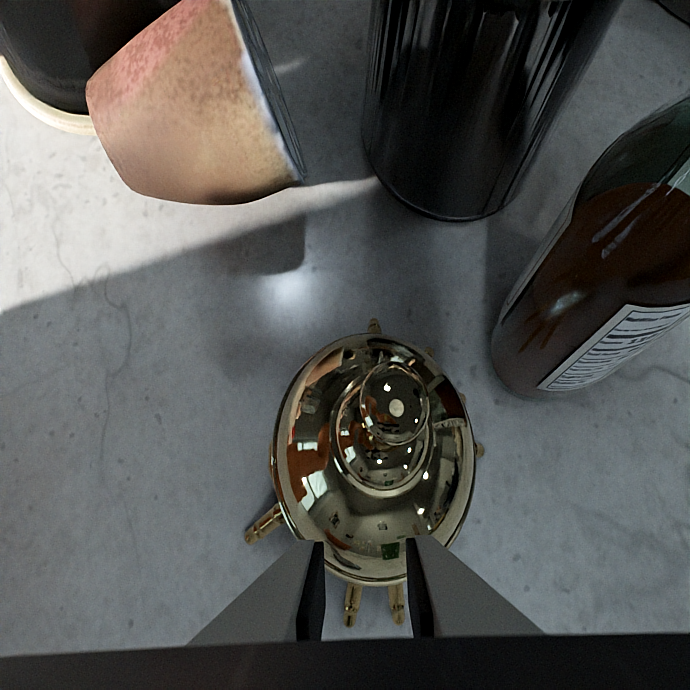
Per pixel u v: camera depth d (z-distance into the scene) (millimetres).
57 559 252
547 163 321
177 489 263
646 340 216
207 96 245
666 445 280
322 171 313
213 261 294
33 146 307
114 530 257
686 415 285
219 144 252
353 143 318
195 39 243
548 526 267
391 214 308
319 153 315
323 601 116
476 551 262
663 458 279
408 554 113
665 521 270
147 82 250
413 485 207
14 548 253
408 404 176
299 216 304
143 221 299
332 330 288
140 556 254
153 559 254
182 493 262
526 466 274
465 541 263
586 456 277
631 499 272
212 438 270
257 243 299
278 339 285
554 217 312
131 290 288
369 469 201
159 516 259
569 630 255
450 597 89
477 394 282
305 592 98
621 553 265
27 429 267
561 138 326
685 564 266
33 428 267
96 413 270
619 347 216
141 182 271
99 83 264
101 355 278
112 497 260
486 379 285
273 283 293
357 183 312
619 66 342
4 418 268
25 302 283
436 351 287
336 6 343
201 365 279
